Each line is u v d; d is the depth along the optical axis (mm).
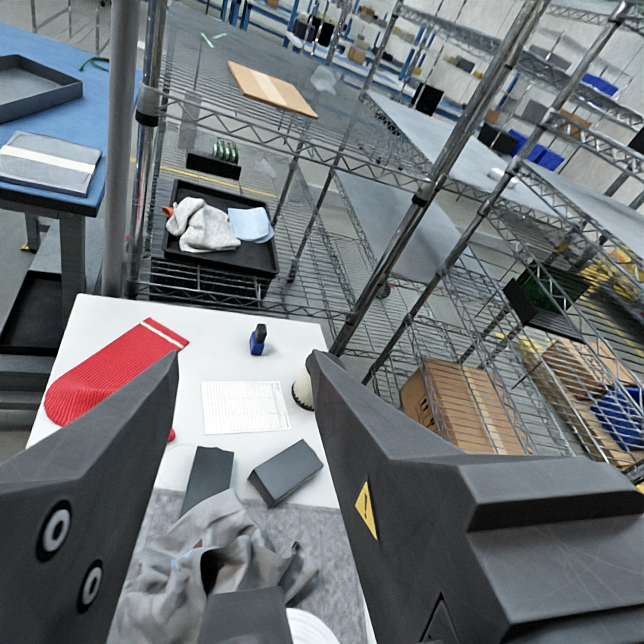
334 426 103
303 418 714
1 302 1509
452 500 56
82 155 837
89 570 70
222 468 564
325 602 508
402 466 70
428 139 1385
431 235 1705
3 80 970
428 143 1329
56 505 58
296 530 561
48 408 557
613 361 2529
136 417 85
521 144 4664
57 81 1064
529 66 1237
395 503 73
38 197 714
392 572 76
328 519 590
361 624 505
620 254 4221
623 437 2139
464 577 53
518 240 959
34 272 1314
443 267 1258
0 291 1543
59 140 846
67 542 62
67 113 977
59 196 727
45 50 1229
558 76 1127
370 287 1040
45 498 56
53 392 574
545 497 52
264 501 573
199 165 1360
